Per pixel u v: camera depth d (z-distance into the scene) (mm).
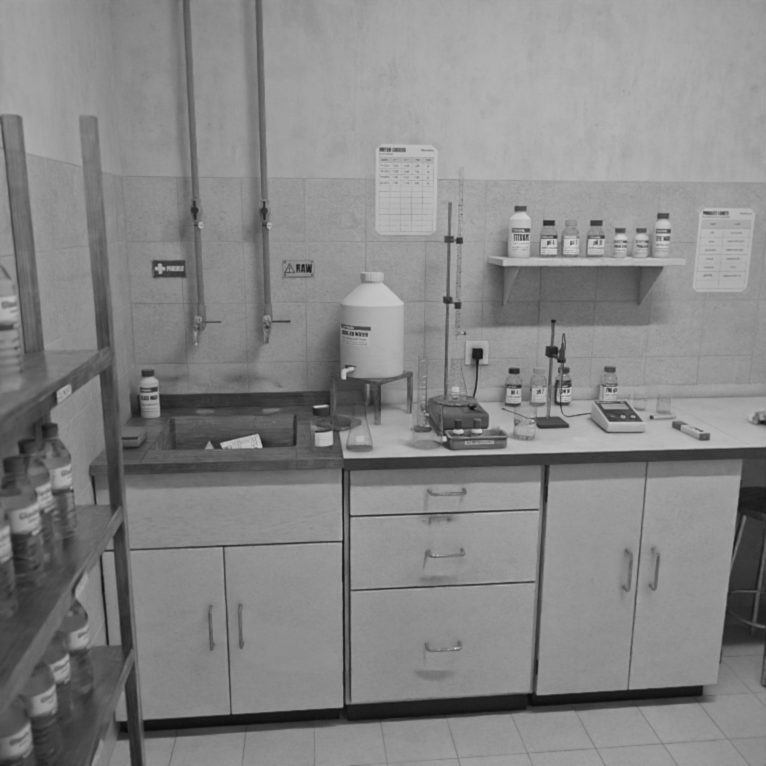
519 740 2236
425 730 2278
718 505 2235
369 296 2359
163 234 2473
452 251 2585
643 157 2584
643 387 2754
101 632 2084
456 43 2439
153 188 2439
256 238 2507
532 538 2195
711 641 2337
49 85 1741
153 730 2270
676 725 2306
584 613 2268
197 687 2188
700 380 2786
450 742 2226
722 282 2709
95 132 1475
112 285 2274
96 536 1494
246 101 2411
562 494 2174
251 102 2414
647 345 2734
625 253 2526
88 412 1999
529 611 2247
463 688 2281
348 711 2312
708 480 2213
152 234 2470
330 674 2224
